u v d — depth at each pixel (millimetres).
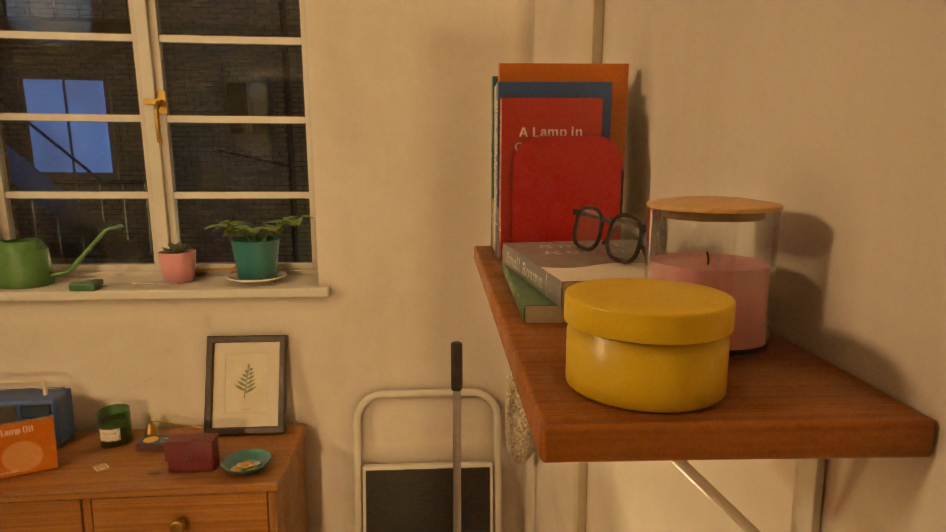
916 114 328
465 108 1620
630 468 813
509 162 707
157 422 1725
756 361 394
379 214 1656
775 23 460
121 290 1633
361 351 1720
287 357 1712
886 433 314
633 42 784
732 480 532
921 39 325
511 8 1582
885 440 314
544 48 1423
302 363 1717
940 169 313
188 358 1698
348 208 1649
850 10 379
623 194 829
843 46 385
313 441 1759
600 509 968
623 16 826
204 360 1702
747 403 331
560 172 707
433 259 1685
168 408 1720
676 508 658
